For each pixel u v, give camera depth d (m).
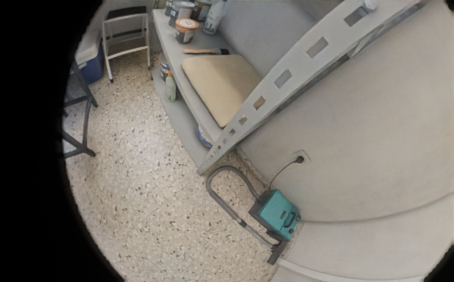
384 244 0.323
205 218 0.581
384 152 0.384
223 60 0.392
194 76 0.292
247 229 0.644
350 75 0.357
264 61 0.509
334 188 0.609
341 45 0.083
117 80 0.413
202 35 0.438
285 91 0.134
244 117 0.408
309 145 0.581
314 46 0.376
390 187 0.408
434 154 0.227
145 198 0.389
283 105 0.543
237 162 0.929
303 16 0.335
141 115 0.541
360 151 0.448
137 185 0.384
